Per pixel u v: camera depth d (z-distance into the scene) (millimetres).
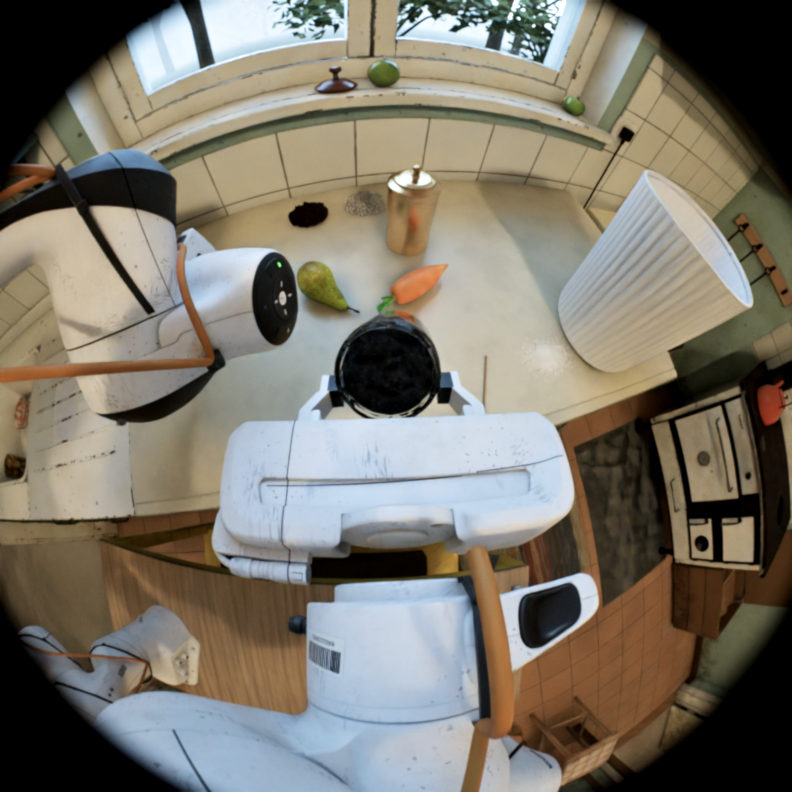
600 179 558
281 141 391
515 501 131
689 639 915
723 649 595
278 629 434
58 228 61
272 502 135
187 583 439
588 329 393
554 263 519
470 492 141
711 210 615
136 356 120
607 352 388
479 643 72
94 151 205
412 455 152
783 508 457
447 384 198
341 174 510
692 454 919
